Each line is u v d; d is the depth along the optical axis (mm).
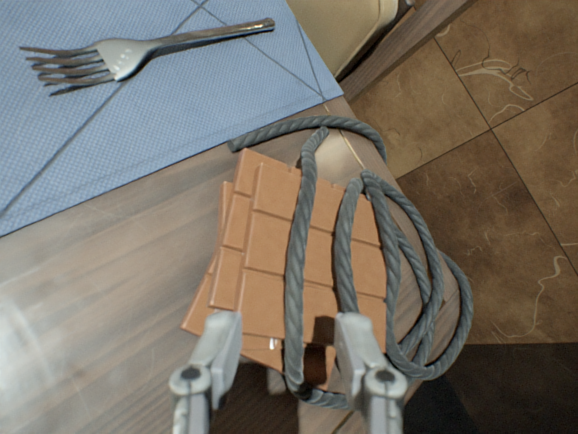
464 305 302
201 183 231
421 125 826
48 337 169
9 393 156
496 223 796
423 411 854
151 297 197
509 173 730
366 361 112
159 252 206
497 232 804
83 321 178
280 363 195
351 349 119
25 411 157
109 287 188
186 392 99
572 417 614
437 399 865
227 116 252
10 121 187
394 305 217
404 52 386
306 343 188
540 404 680
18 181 180
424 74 768
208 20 270
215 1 279
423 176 881
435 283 285
